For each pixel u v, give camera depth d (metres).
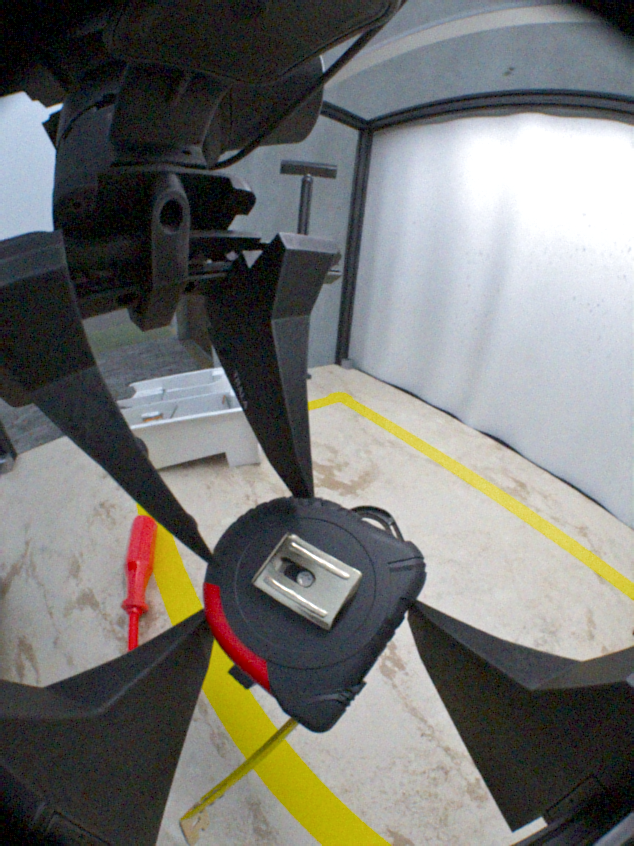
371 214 0.573
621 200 0.192
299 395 0.083
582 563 0.288
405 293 0.602
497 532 0.338
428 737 0.143
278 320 0.076
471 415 0.571
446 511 0.366
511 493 0.407
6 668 0.091
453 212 0.428
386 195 0.512
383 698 0.174
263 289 0.072
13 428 1.505
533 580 0.273
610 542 0.316
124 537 0.267
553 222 0.304
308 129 0.078
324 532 0.090
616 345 0.306
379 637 0.070
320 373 0.752
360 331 0.764
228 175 0.051
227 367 0.100
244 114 0.058
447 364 0.587
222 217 0.067
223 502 0.341
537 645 0.204
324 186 0.690
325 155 0.625
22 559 0.192
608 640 0.189
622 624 0.201
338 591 0.074
